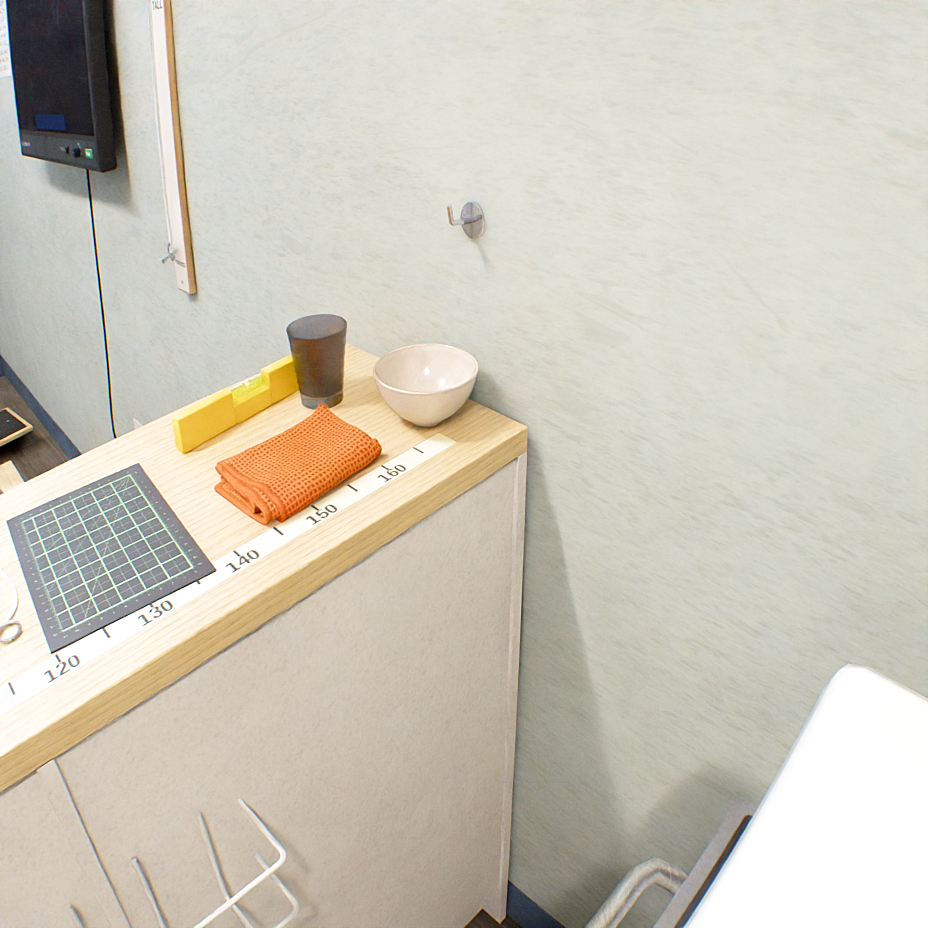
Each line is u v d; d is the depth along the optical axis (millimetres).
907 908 297
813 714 424
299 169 1108
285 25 1026
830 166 574
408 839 1008
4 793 517
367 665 828
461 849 1140
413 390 957
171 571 691
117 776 604
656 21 643
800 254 621
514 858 1287
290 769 779
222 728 688
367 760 880
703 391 741
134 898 653
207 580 685
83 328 2165
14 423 2873
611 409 834
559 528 951
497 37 777
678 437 780
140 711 608
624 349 796
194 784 678
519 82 778
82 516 764
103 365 2107
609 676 967
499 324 916
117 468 849
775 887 319
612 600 922
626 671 941
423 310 1007
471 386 886
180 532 742
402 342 1059
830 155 571
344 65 964
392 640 850
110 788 601
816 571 703
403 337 1054
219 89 1204
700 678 855
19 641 607
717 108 631
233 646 672
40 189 2155
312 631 747
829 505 673
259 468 799
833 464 658
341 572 747
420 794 995
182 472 841
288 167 1127
